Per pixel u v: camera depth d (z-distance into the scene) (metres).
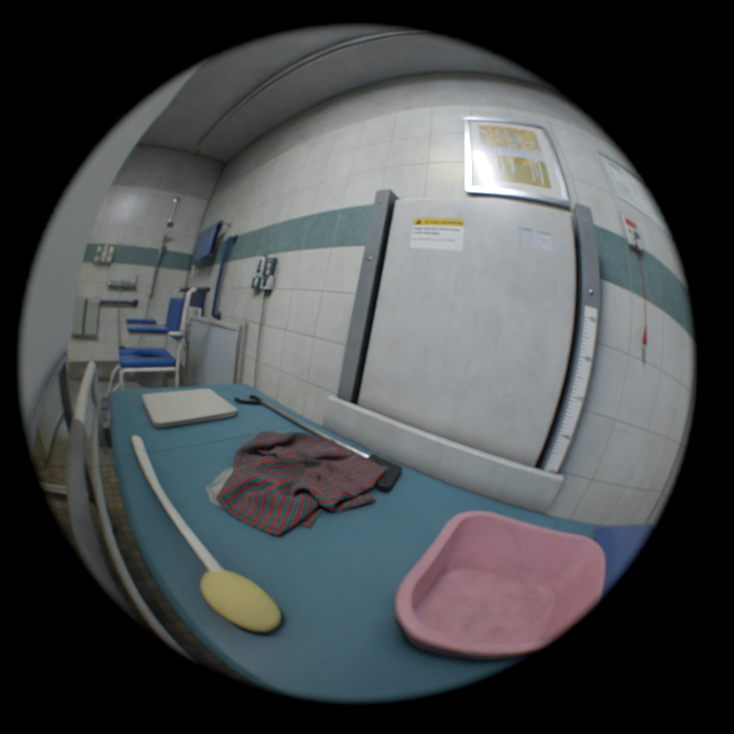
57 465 0.376
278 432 0.736
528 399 0.546
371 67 0.677
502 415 0.587
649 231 0.216
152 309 2.062
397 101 0.810
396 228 0.753
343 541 0.363
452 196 0.739
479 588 0.244
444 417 0.683
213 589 0.162
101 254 1.299
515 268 0.552
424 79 0.674
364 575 0.289
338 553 0.332
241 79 0.645
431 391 0.706
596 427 0.485
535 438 0.528
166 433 0.527
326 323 1.080
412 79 0.717
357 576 0.286
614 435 0.434
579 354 0.448
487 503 0.508
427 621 0.190
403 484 0.579
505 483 0.527
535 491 0.474
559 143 0.398
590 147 0.274
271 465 0.505
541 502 0.458
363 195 0.960
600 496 0.428
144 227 1.652
